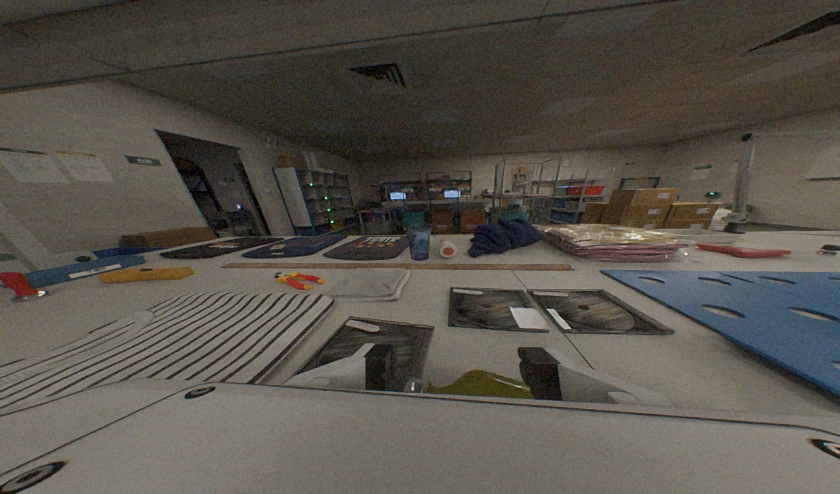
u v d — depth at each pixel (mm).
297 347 274
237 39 374
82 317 367
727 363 227
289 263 615
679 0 324
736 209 790
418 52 1660
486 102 2638
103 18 308
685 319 303
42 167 1536
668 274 444
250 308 338
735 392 195
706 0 325
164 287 484
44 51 345
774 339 251
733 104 3000
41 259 589
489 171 6491
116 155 1880
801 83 2424
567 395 68
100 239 1791
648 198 2943
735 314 311
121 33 315
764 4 1325
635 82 2263
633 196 2940
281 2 278
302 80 1998
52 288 502
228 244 869
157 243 1918
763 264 495
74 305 412
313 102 2468
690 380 209
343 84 2095
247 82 2000
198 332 287
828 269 455
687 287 385
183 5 291
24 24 323
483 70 1939
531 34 1510
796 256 506
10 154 1424
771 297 342
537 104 2755
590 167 6136
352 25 352
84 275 568
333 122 3146
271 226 3573
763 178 3965
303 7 282
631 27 1473
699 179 4973
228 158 4061
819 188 3368
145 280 532
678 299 346
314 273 539
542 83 2215
